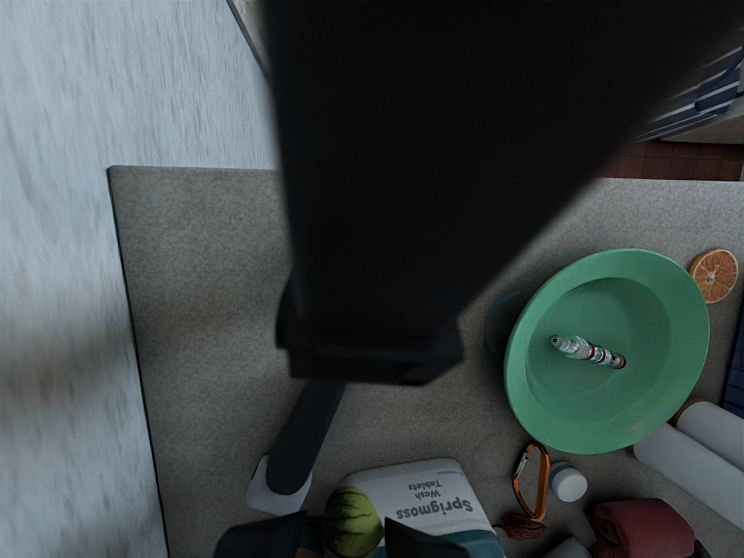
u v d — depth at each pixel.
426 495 0.243
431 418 0.275
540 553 0.324
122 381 0.222
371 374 0.101
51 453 0.168
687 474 0.250
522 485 0.303
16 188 0.152
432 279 0.052
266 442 0.261
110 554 0.209
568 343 0.248
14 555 0.149
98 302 0.201
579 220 0.255
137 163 0.241
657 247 0.269
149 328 0.231
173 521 0.265
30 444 0.157
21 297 0.154
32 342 0.159
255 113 0.559
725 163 1.254
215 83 0.388
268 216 0.225
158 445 0.250
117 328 0.218
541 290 0.224
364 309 0.064
